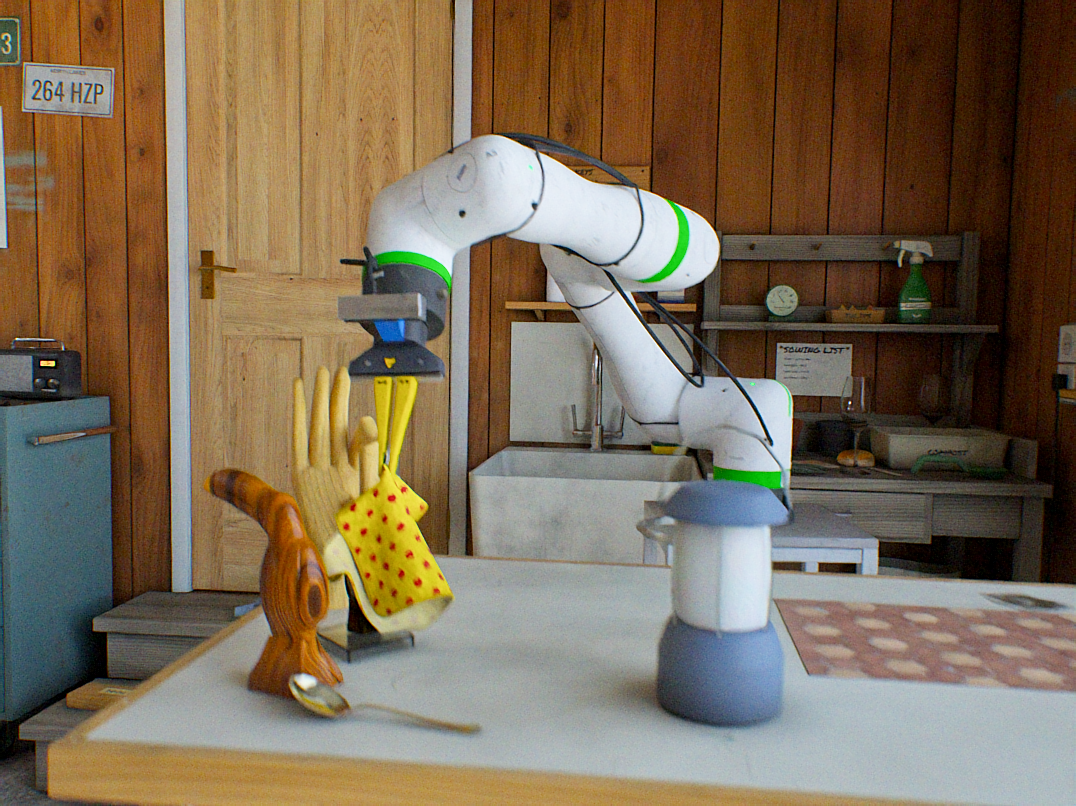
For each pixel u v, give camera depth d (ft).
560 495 7.057
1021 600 4.003
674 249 4.161
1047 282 7.522
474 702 2.781
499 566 4.429
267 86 9.146
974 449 7.286
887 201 8.488
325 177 9.127
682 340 5.340
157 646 8.664
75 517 8.981
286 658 2.813
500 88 8.851
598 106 8.747
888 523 6.858
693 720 2.666
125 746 2.451
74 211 9.468
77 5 9.310
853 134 8.485
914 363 8.559
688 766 2.390
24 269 9.579
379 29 8.970
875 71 8.425
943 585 4.232
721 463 5.328
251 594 9.523
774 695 2.677
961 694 2.921
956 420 8.373
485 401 9.081
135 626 8.606
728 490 2.674
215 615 8.802
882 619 3.681
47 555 8.584
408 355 3.356
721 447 5.325
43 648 8.568
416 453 9.209
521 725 2.622
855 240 8.414
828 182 8.542
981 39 8.297
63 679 8.873
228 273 9.345
